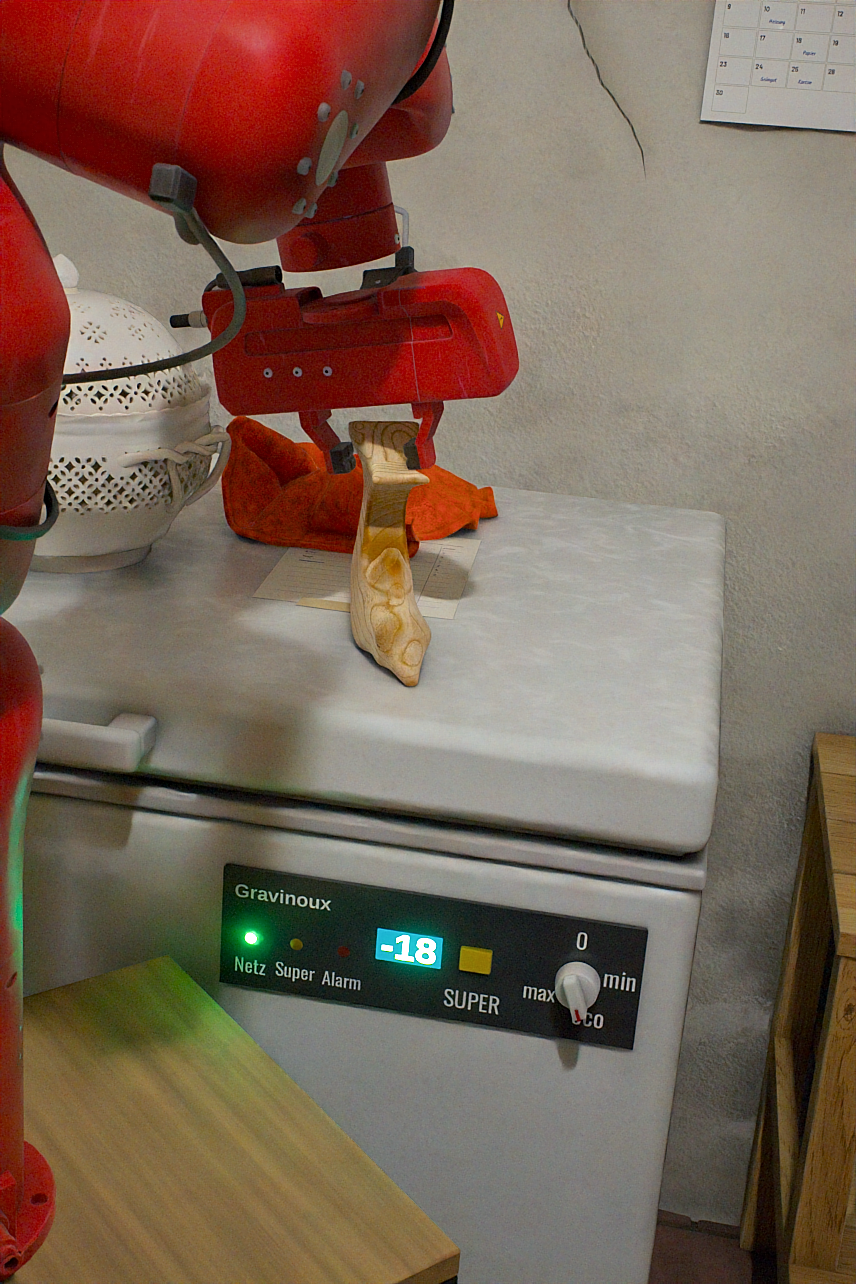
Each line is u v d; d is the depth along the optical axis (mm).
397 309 975
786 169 1484
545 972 999
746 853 1715
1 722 674
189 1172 834
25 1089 888
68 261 1162
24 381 558
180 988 991
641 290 1539
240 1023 1055
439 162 1534
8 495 590
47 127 532
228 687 996
